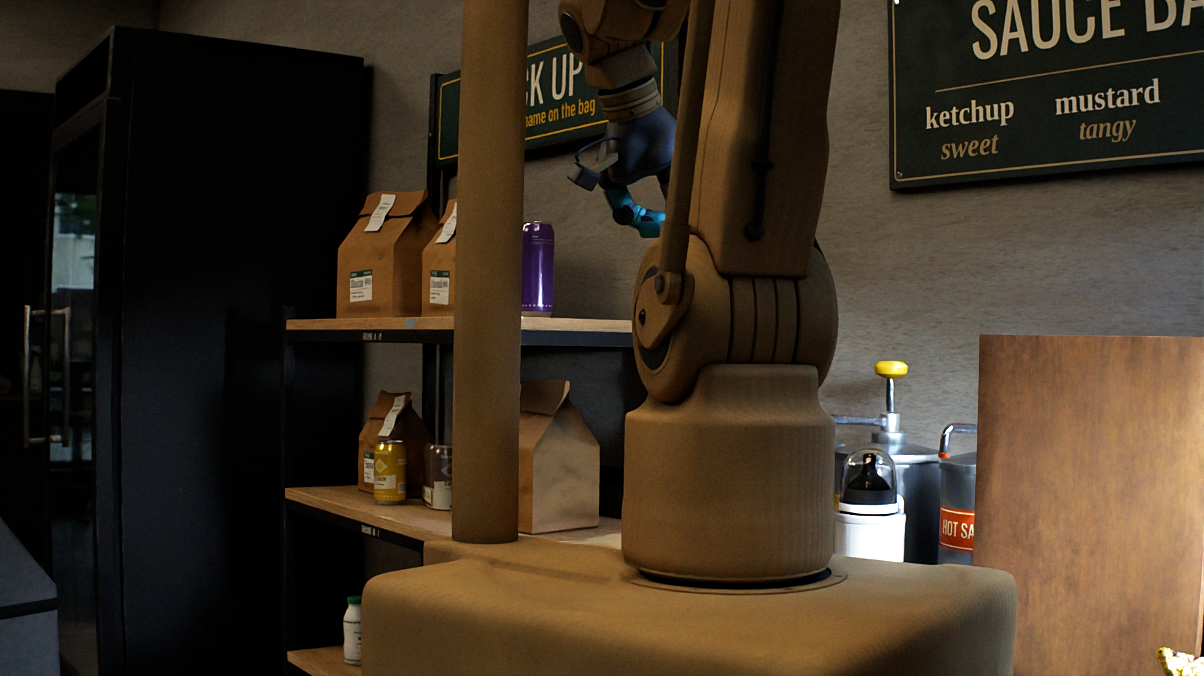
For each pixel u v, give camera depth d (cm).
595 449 213.1
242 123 292.8
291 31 362.6
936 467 155.9
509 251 92.2
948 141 166.3
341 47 331.8
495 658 73.7
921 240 172.2
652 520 81.5
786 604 75.7
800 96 78.5
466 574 82.6
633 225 125.1
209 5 430.6
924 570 87.4
